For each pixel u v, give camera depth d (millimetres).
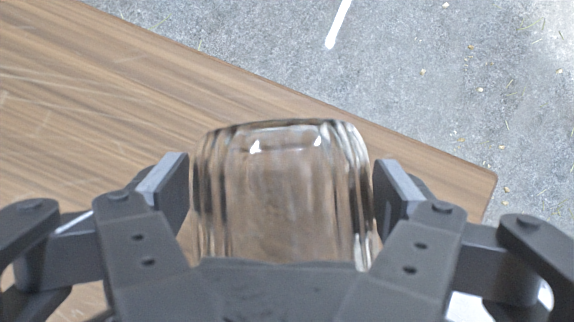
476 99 931
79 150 184
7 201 183
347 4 949
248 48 949
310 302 70
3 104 186
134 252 71
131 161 183
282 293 72
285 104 183
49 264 96
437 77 936
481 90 931
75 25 187
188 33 953
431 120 931
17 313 91
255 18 952
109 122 184
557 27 936
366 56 942
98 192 183
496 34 938
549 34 936
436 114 931
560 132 924
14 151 185
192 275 62
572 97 927
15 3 188
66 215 104
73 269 99
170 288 58
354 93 938
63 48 187
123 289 59
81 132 184
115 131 184
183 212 140
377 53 942
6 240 83
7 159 184
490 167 923
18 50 187
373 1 948
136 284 63
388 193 125
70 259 98
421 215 100
